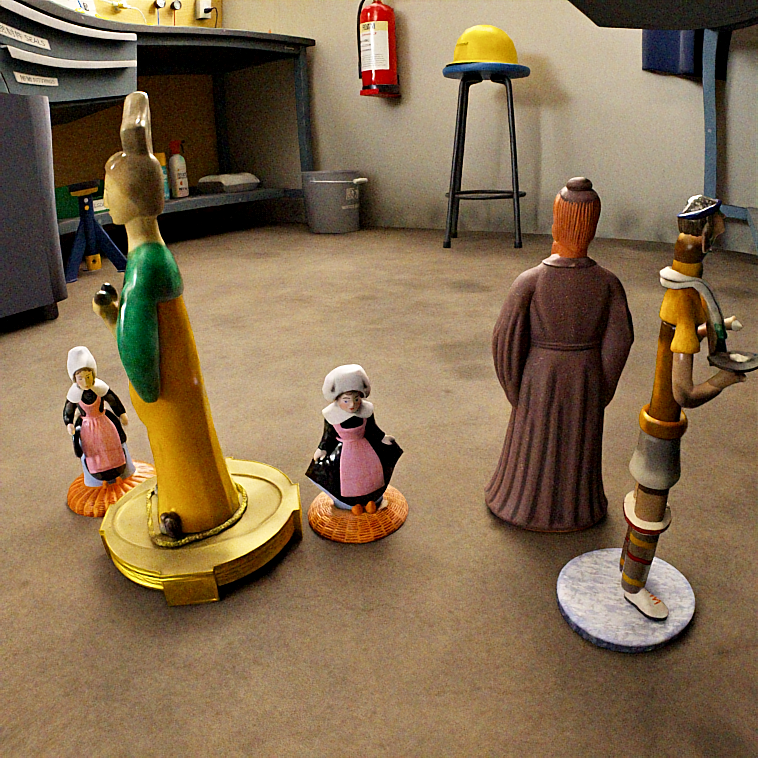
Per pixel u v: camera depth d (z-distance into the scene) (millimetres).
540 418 464
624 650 359
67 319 1226
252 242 2203
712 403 721
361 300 1287
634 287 1329
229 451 644
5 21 1338
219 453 464
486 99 2118
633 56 1771
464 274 1521
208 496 452
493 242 2024
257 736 308
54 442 670
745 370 280
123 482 557
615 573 424
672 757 276
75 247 1645
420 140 2321
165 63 2322
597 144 1968
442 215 2387
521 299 441
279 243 2155
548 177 2104
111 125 2259
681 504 519
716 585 409
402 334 1038
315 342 1008
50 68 1420
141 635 384
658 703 312
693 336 299
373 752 300
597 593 406
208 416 445
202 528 457
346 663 367
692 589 410
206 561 421
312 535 497
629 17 209
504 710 326
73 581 433
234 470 545
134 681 340
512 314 446
